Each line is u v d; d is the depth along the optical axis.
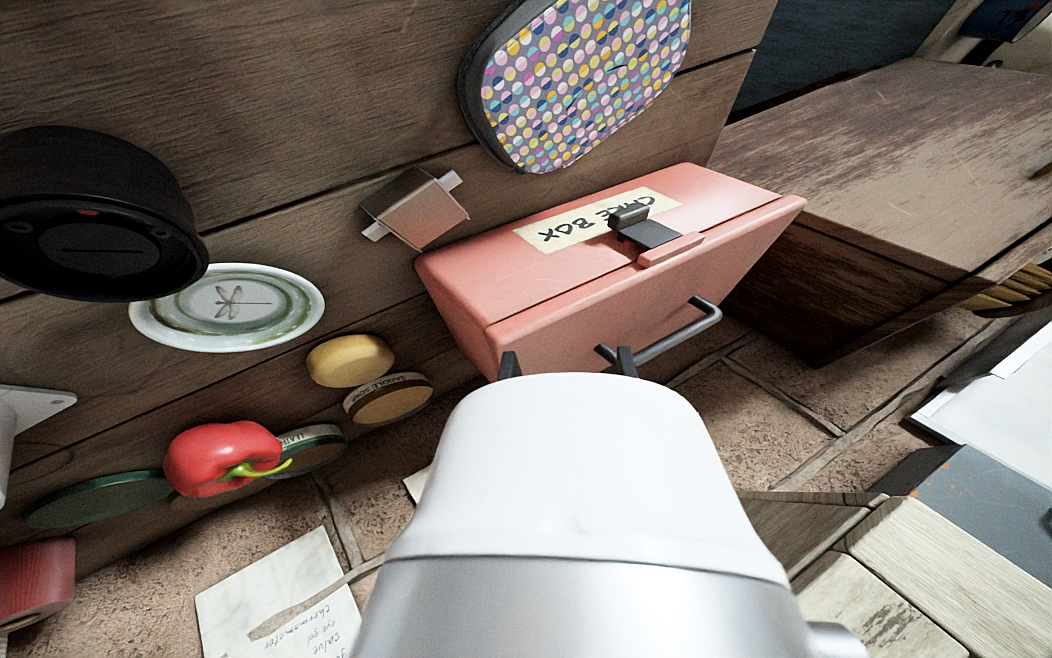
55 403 0.230
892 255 0.359
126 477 0.321
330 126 0.188
